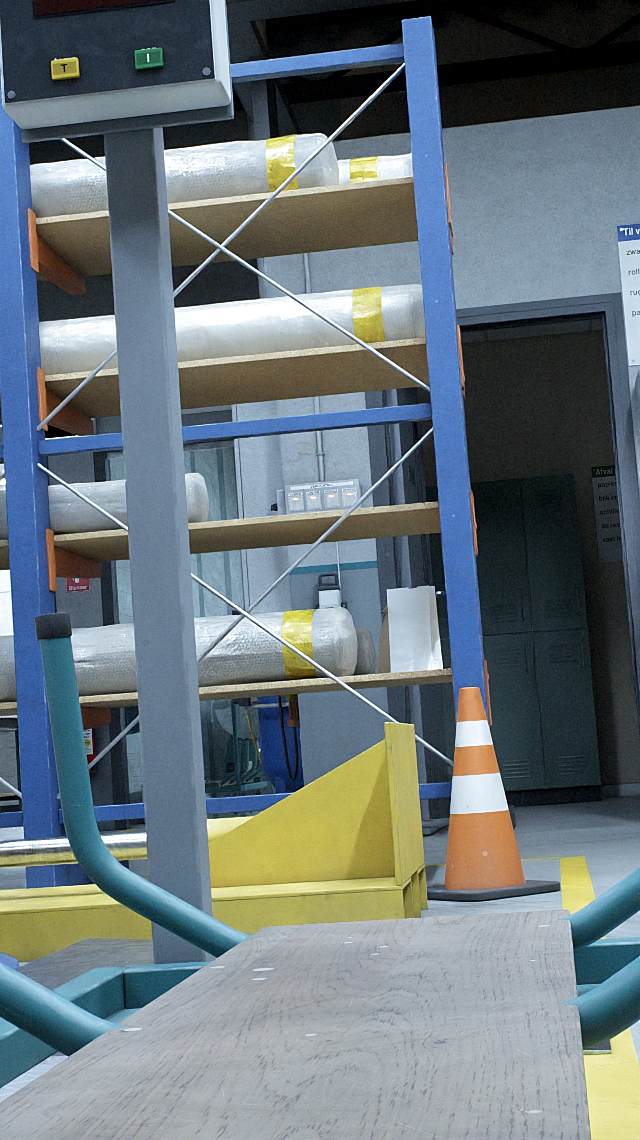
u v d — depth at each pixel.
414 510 4.694
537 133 7.163
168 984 1.550
